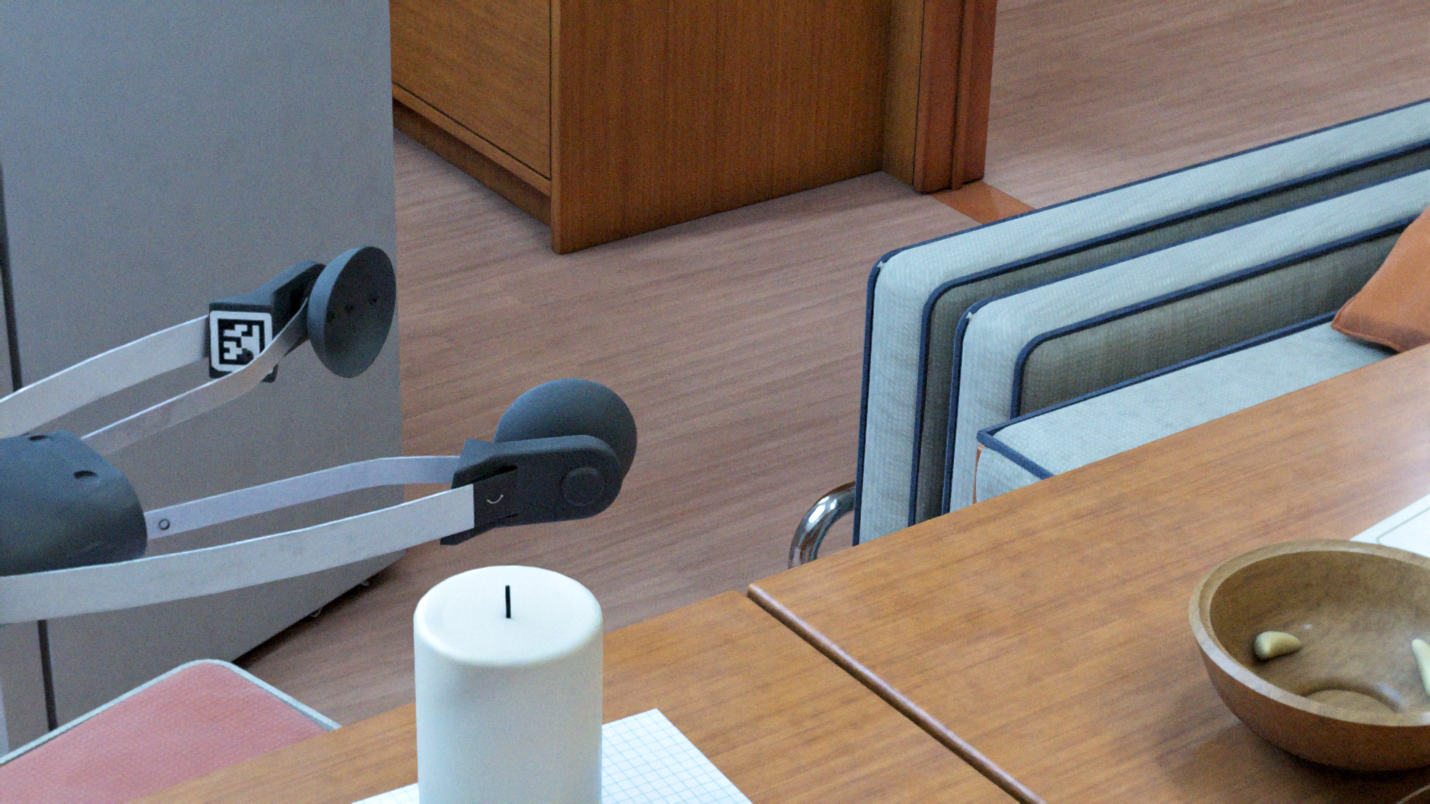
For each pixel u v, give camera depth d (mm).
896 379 1977
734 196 3156
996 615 1054
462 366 2800
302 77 2143
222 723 1491
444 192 3185
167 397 2124
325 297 809
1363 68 3622
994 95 3500
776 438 2684
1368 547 1015
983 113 3216
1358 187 2110
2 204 1931
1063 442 1748
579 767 885
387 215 2278
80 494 701
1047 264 1989
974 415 1912
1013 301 1905
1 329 1960
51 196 1962
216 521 724
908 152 3225
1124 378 1925
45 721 2117
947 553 1094
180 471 2161
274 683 2286
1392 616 1011
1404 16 3806
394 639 2350
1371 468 1165
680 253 3054
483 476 728
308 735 1490
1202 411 1786
